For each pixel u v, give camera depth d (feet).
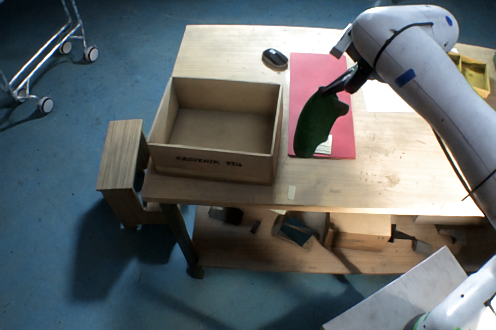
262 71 4.739
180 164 3.766
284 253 5.769
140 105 8.205
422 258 5.632
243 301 6.014
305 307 5.934
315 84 4.586
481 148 1.593
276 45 4.993
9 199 7.047
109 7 10.307
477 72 4.722
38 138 7.843
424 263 3.507
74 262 6.365
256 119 4.326
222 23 9.605
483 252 5.613
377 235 5.283
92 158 7.515
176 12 9.953
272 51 4.770
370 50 1.924
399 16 1.847
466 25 9.669
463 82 1.708
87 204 6.970
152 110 8.117
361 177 3.925
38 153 7.628
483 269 2.745
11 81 7.606
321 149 4.085
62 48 9.033
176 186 3.920
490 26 9.716
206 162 3.679
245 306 5.970
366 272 5.565
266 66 4.784
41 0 10.938
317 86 4.569
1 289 6.045
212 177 3.921
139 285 6.162
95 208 6.924
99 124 7.972
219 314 5.907
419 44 1.769
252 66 4.790
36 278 6.188
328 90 3.027
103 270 6.295
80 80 8.723
